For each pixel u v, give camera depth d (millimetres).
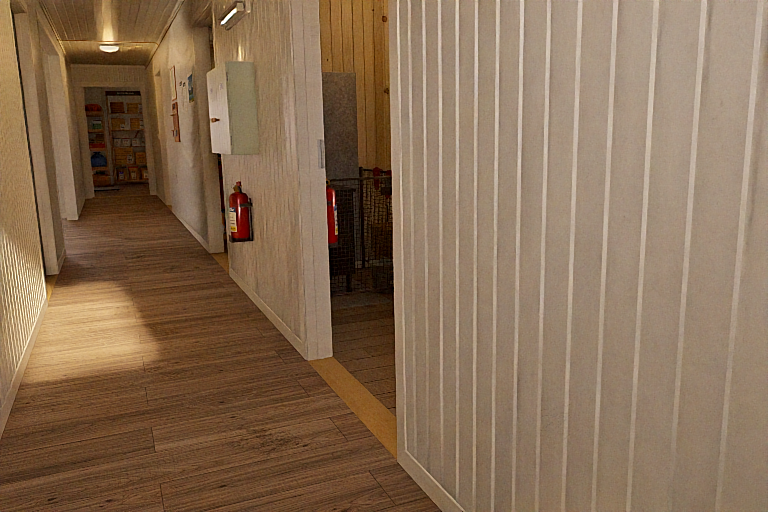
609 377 1114
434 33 1572
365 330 3421
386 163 4977
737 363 884
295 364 2940
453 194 1561
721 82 858
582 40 1105
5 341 2594
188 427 2328
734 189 855
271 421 2361
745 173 841
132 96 14697
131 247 6207
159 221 8088
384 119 4910
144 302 4116
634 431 1079
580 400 1192
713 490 933
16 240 3147
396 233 1883
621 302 1069
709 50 878
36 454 2155
